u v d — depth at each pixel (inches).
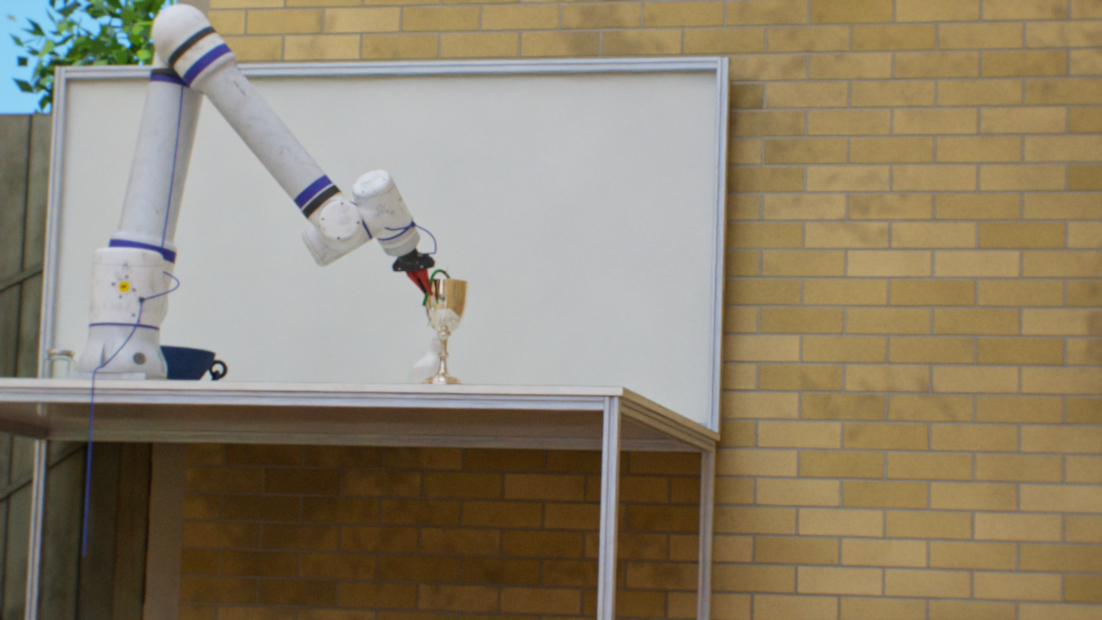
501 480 270.17
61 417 261.08
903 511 260.48
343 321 273.83
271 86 278.93
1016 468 258.51
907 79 265.81
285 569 274.23
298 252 275.91
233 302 276.86
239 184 278.37
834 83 267.46
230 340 276.40
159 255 228.65
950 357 261.33
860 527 261.24
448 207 272.79
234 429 270.03
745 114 269.16
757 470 264.29
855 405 262.87
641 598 265.33
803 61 268.48
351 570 272.60
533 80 272.43
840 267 264.96
